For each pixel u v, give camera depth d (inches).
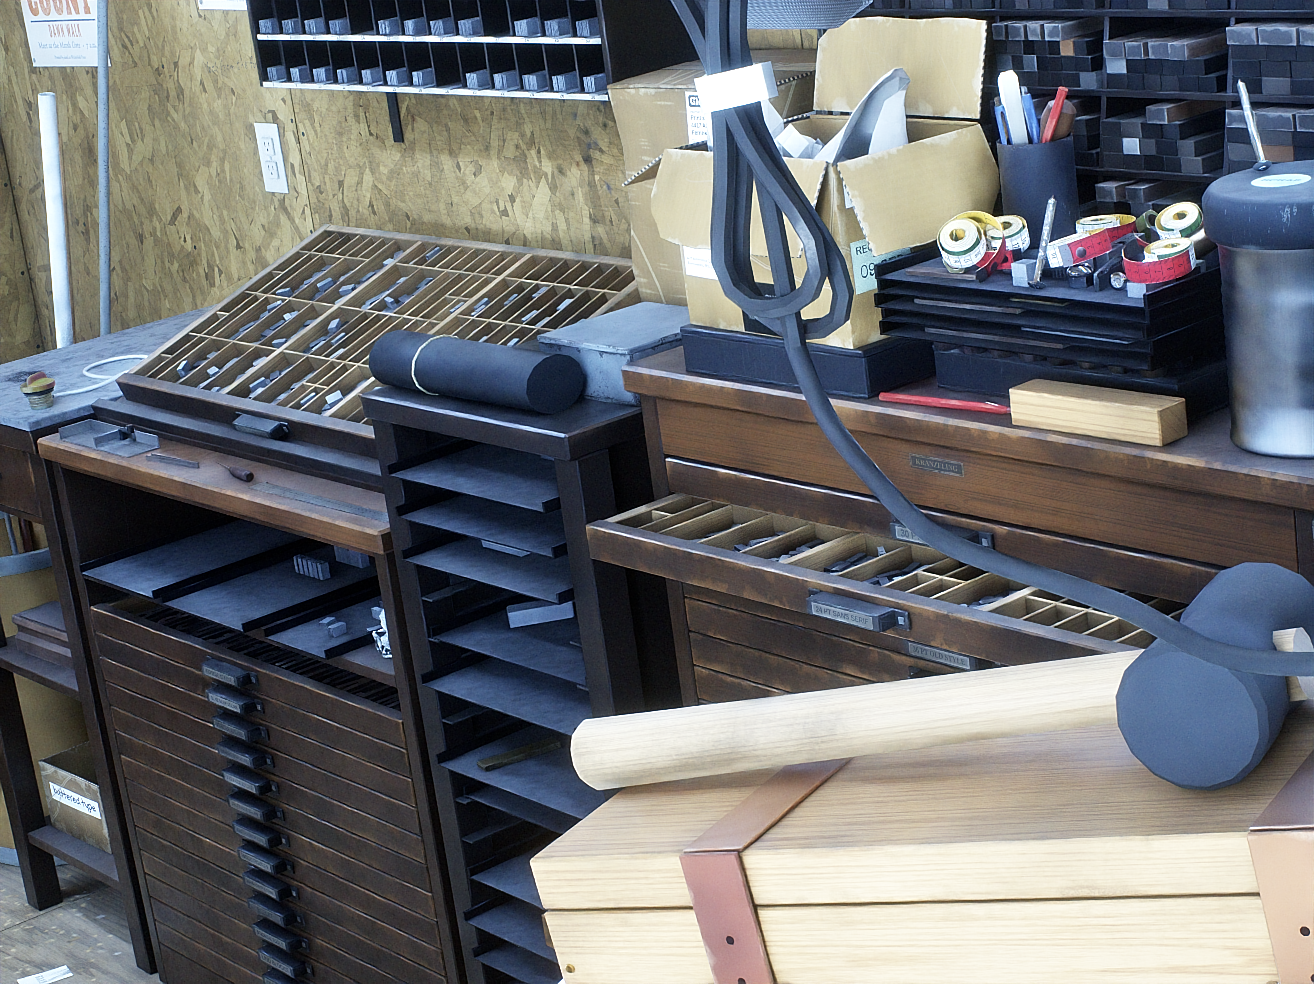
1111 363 89.55
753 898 40.47
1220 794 37.28
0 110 198.49
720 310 105.03
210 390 146.28
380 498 129.17
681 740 43.53
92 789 165.42
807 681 106.91
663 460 110.31
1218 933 36.36
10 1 192.14
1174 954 36.84
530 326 134.88
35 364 166.16
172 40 175.26
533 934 124.81
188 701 145.96
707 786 43.84
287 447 135.87
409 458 121.42
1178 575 89.41
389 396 120.19
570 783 120.51
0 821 180.28
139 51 179.19
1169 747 37.50
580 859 42.11
